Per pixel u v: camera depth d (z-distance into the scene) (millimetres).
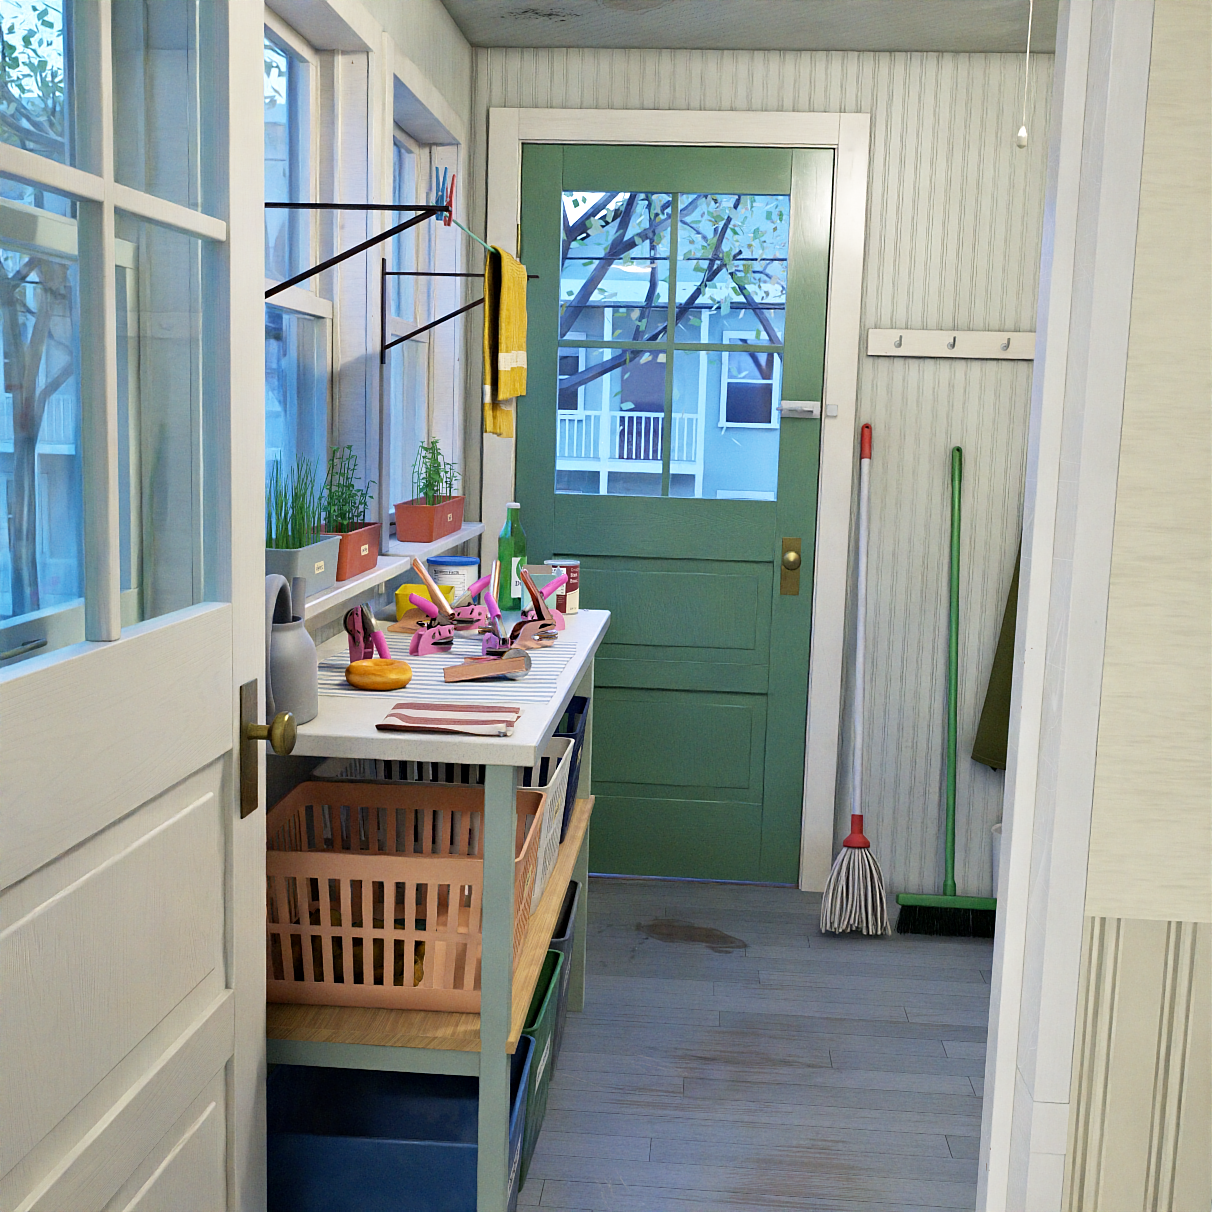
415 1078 2384
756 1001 3308
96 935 1349
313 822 2603
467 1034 1950
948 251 3843
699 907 3927
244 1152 1764
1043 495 813
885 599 3978
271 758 2335
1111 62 736
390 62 2899
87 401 1321
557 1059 2969
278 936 2169
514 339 2646
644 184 3885
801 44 3740
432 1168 2028
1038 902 819
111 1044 1392
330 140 2798
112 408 1329
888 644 3994
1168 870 789
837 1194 2495
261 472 1717
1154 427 759
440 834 2382
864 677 3804
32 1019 1235
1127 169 742
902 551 3957
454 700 2113
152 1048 1501
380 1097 2390
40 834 1223
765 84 3822
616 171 3886
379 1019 1990
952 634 3825
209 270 1594
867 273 3866
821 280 3882
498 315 2587
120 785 1373
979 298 3853
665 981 3408
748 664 4038
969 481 3918
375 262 2840
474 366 3981
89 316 1310
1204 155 739
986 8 3365
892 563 3964
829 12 3438
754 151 3851
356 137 2793
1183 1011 799
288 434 2878
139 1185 1484
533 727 1961
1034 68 3765
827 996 3349
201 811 1593
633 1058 2997
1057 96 799
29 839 1204
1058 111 795
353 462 2879
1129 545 768
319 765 2449
